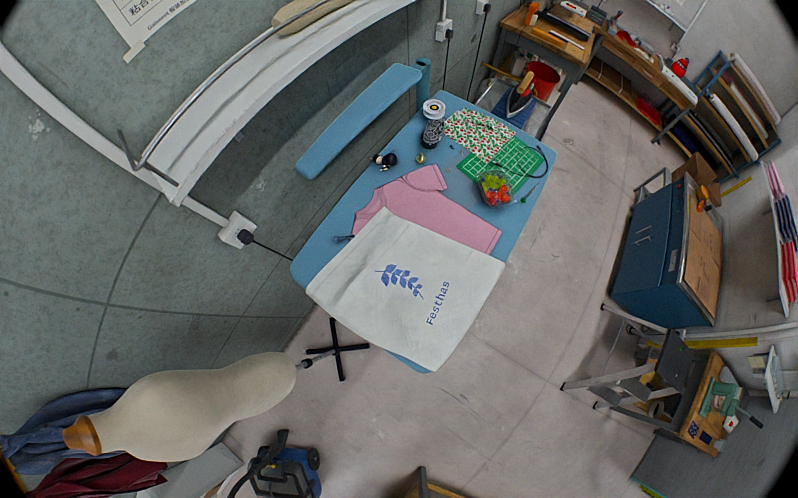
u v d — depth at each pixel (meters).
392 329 0.726
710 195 0.861
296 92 0.559
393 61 0.796
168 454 0.221
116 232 0.311
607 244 1.604
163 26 0.190
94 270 0.278
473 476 1.219
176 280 0.526
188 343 0.666
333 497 1.205
